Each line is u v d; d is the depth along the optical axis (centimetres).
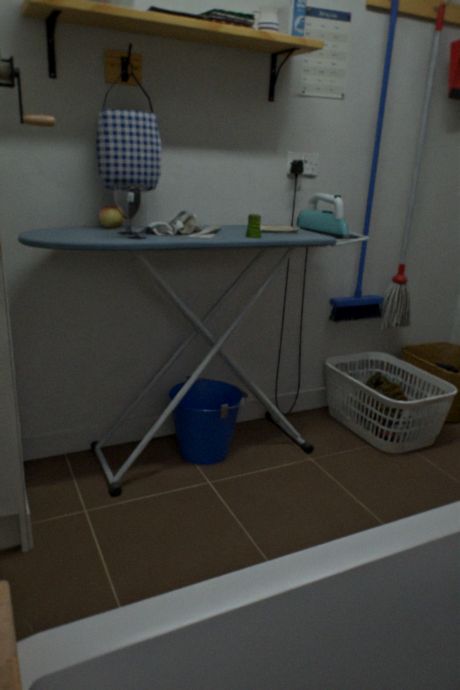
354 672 43.1
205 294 216.7
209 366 228.7
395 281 249.7
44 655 30.8
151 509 181.1
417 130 235.8
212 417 198.2
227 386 220.1
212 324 222.6
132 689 33.0
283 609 36.9
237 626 35.4
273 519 179.4
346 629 40.8
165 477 199.3
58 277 189.2
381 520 181.8
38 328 192.0
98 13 151.5
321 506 187.5
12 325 187.7
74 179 181.0
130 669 32.4
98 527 171.1
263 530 173.8
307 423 245.8
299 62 202.1
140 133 173.4
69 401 206.2
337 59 208.2
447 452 227.4
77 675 30.8
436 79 231.4
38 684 29.7
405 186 243.0
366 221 231.4
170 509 181.6
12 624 28.3
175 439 226.0
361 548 40.7
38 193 177.6
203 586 36.3
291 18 184.4
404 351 266.1
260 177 210.4
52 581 148.9
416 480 206.0
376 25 210.9
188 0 178.3
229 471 205.3
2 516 150.1
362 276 239.6
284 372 247.6
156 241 163.1
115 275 197.9
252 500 188.7
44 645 31.4
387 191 239.5
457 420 253.9
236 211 210.7
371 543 41.3
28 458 204.9
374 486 200.7
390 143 231.8
